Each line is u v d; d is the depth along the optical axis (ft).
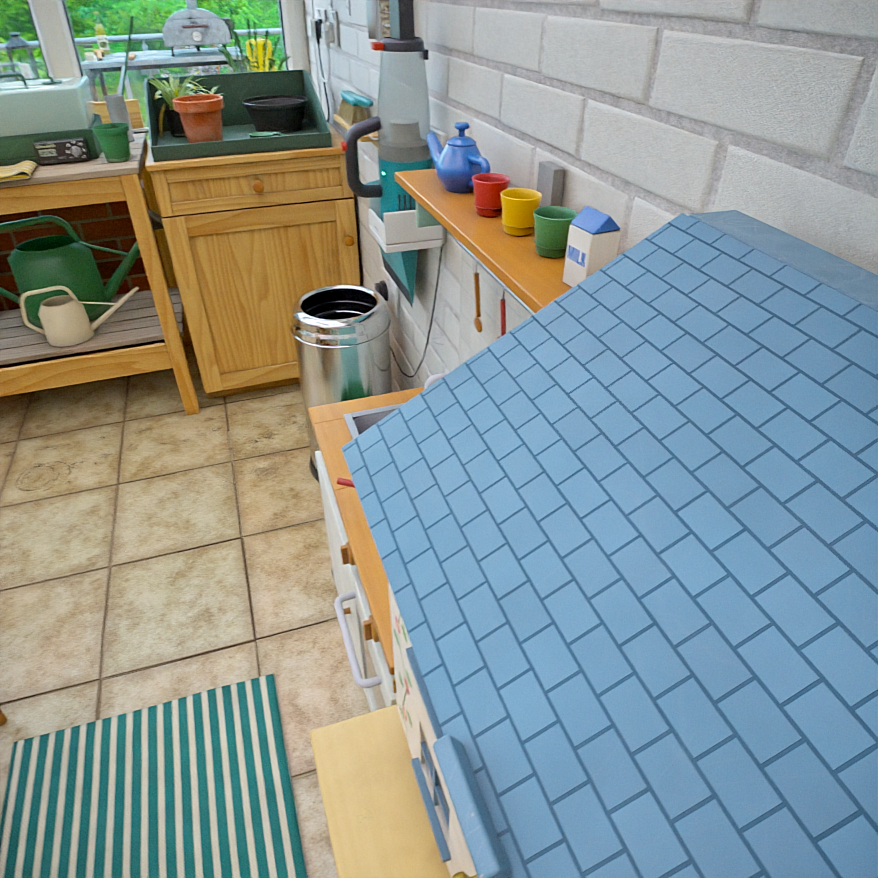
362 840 2.044
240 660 4.420
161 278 5.877
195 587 4.933
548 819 0.821
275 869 3.337
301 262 6.341
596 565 1.019
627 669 0.893
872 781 0.681
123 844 3.418
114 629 4.602
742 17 1.491
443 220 2.605
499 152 2.951
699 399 1.120
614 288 1.416
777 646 0.816
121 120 5.903
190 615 4.718
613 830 0.777
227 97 6.389
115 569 5.067
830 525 0.877
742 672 0.818
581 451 1.177
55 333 6.155
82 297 6.540
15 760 3.771
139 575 5.021
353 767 2.241
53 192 5.166
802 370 1.052
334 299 5.526
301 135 5.645
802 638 0.807
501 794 0.870
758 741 0.761
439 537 1.216
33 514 5.567
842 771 0.700
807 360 1.059
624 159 2.064
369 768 2.239
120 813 3.555
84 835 3.449
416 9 3.609
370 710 3.912
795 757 0.731
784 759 0.736
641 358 1.247
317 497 5.789
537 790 0.850
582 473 1.145
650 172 1.953
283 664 4.395
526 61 2.541
